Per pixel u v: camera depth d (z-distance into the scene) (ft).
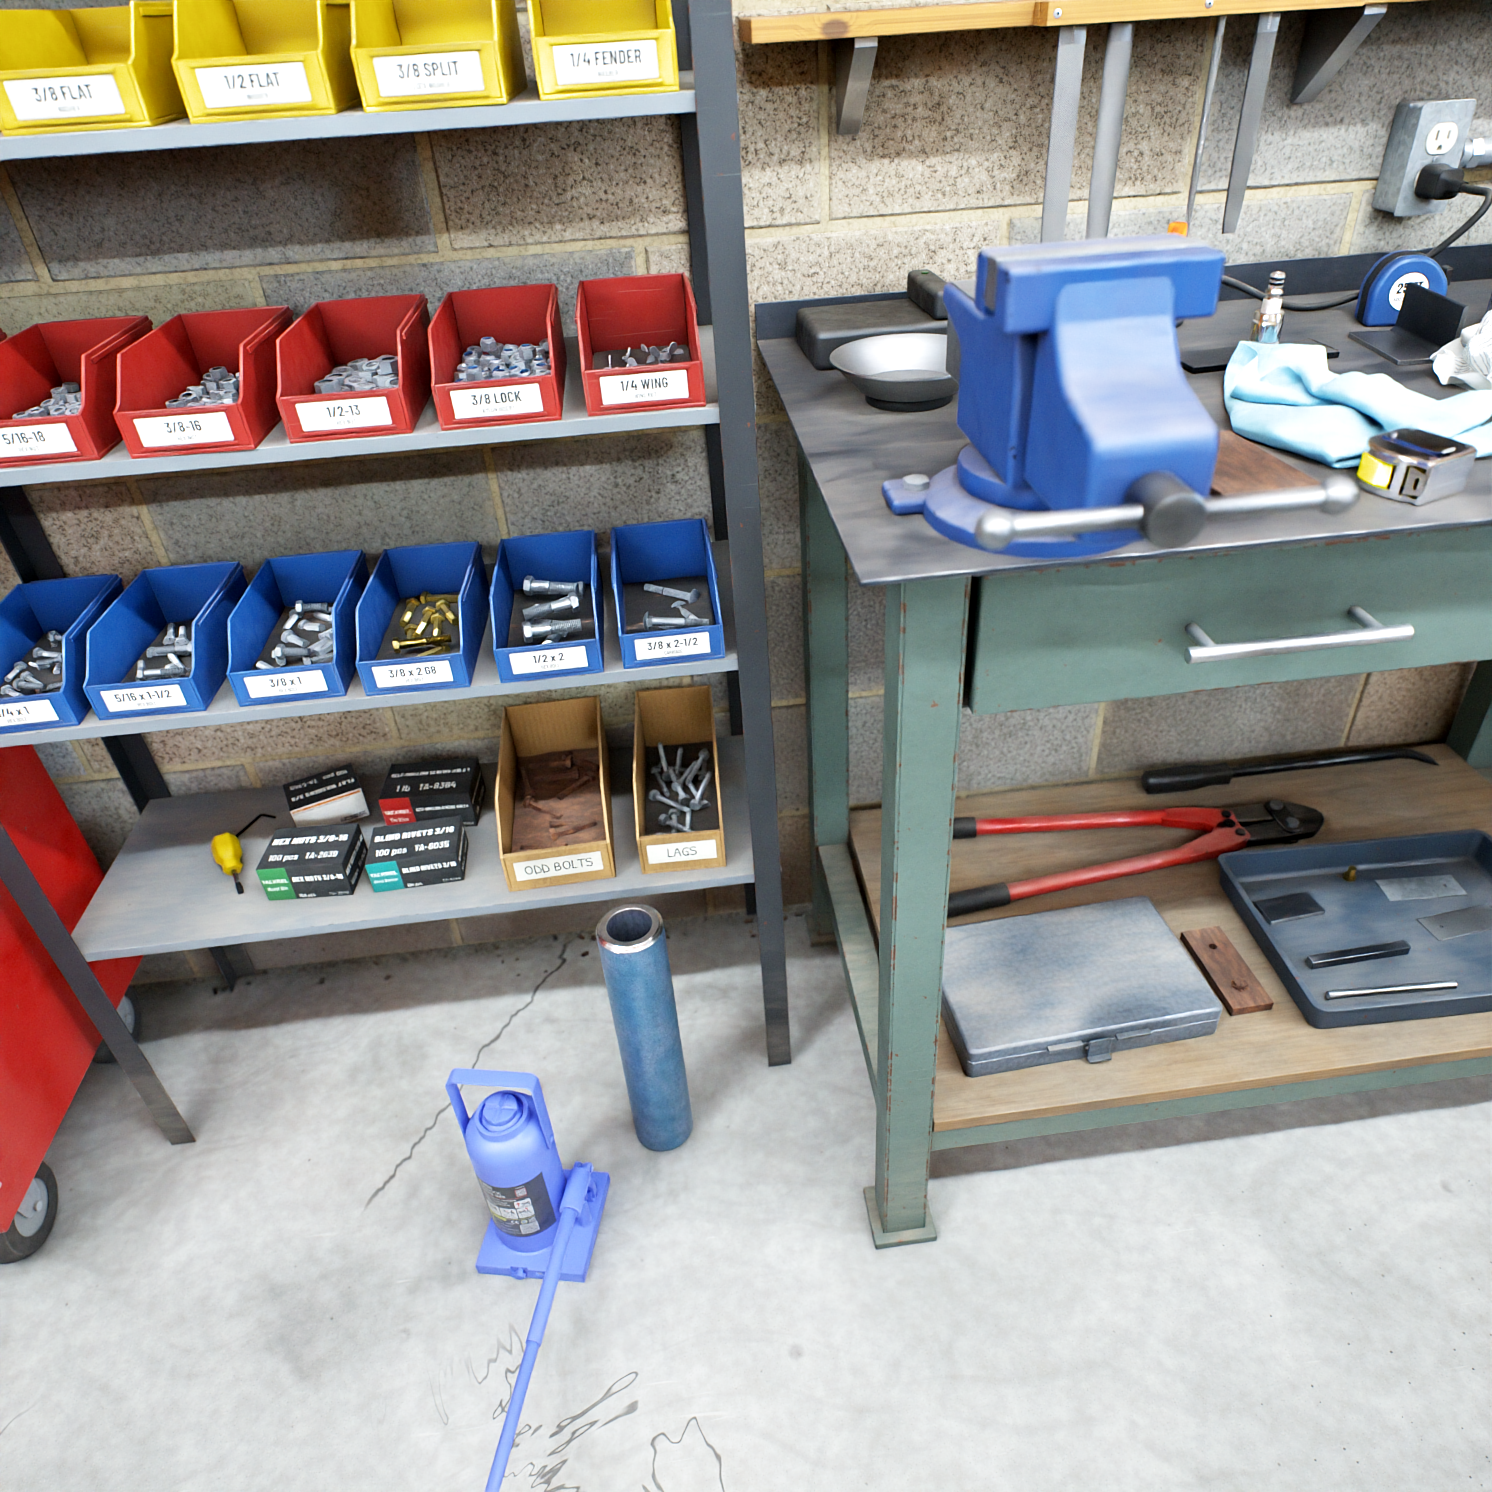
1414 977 4.109
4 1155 3.789
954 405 3.161
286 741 4.664
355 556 3.832
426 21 2.940
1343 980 4.115
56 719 3.384
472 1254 4.133
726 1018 5.026
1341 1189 4.171
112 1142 4.635
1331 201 3.876
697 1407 3.642
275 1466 3.559
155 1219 4.323
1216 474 2.576
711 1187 4.314
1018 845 4.872
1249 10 3.067
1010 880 4.685
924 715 2.678
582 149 3.500
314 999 5.255
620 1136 4.530
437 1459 3.552
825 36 3.081
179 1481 3.537
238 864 4.233
